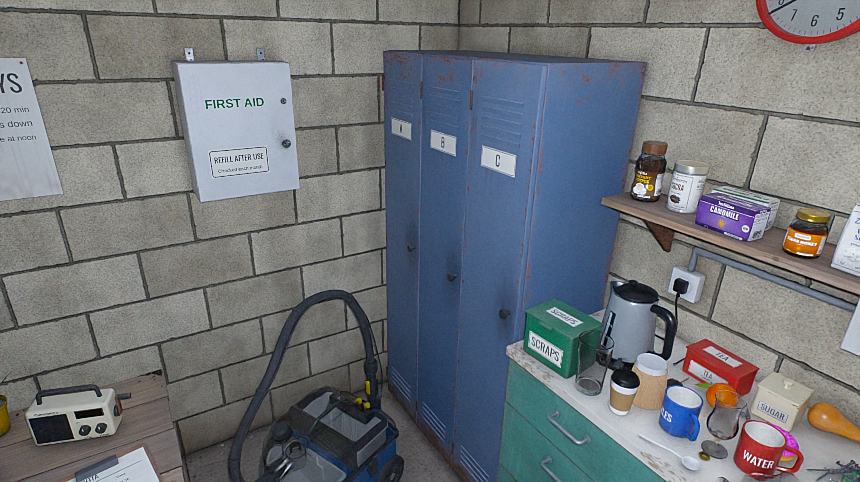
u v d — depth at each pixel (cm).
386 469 198.0
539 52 182.8
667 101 144.5
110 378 192.6
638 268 164.0
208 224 192.3
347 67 200.0
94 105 160.3
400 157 200.5
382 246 239.2
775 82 120.3
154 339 196.5
